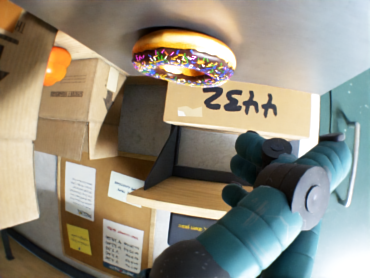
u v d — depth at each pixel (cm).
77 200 69.5
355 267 50.6
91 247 68.8
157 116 64.9
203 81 23.0
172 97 38.5
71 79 40.9
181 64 17.8
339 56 15.1
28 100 19.7
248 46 18.8
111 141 51.1
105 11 14.1
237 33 16.6
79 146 39.9
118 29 17.7
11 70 16.1
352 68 16.2
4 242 58.4
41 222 75.2
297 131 33.4
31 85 19.7
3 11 11.8
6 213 15.9
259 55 20.4
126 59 26.5
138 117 66.1
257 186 5.8
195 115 37.5
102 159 67.4
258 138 9.8
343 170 5.2
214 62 17.3
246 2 11.7
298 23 12.5
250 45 18.5
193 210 34.1
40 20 17.9
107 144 49.0
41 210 74.9
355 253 51.2
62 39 29.6
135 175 65.2
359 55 13.2
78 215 69.5
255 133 10.5
